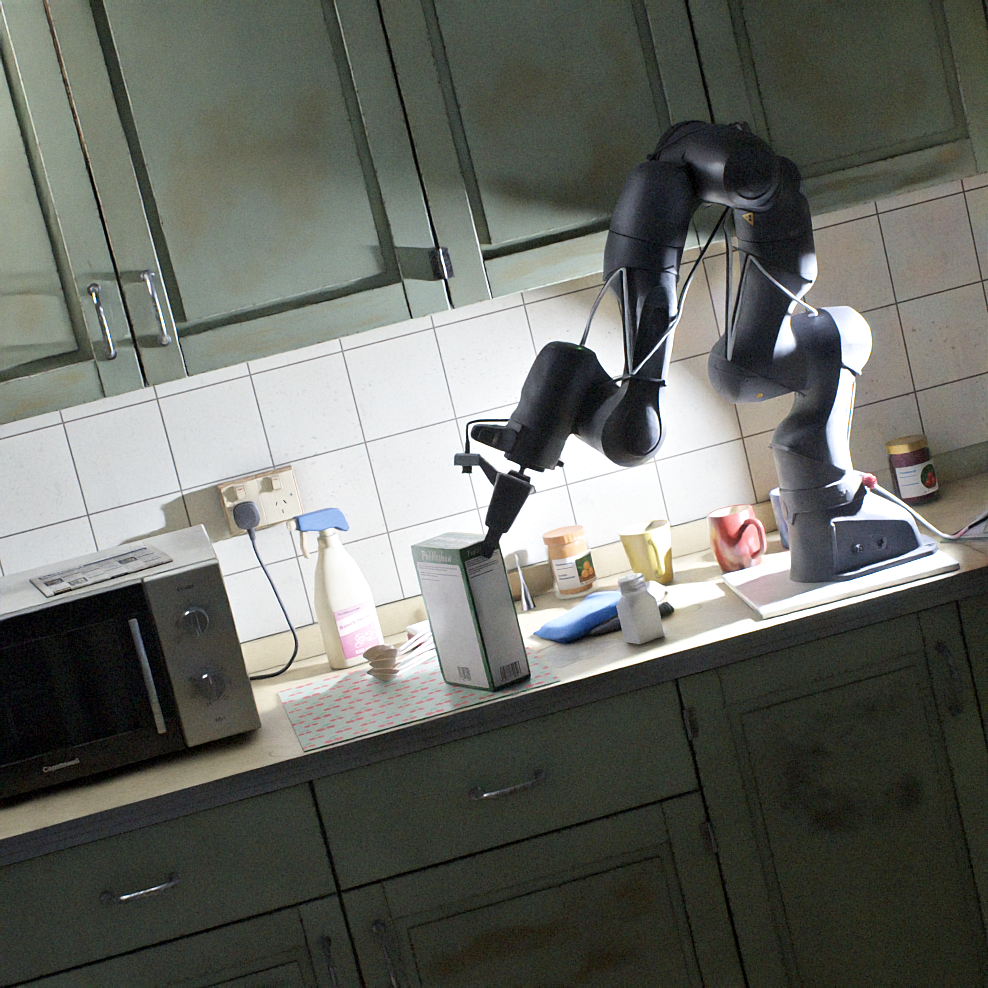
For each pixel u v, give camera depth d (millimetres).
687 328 4321
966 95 4020
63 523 4189
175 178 3833
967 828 3885
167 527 4218
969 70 4016
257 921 3718
